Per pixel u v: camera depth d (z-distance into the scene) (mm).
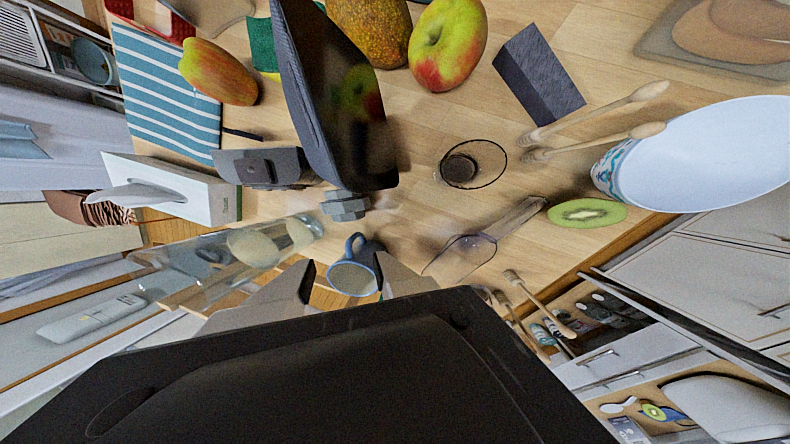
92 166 832
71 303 1326
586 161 184
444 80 149
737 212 580
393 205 249
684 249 637
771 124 119
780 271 470
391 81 191
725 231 581
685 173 156
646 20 140
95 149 816
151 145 296
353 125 105
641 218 194
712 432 447
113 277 1520
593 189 193
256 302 63
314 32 83
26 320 1167
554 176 195
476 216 231
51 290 1297
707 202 139
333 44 94
